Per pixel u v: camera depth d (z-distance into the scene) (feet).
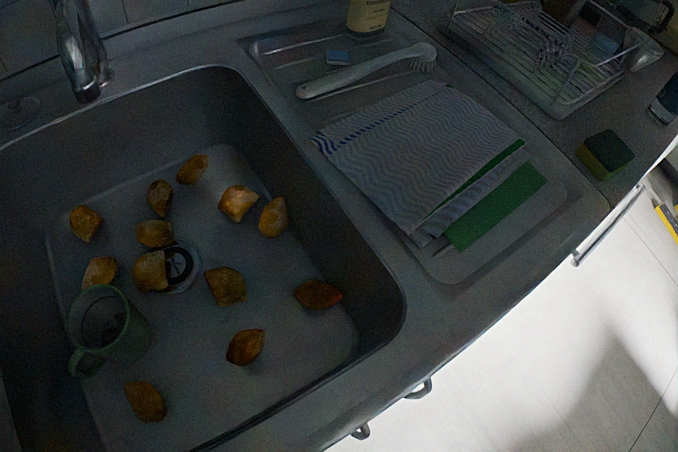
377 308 1.359
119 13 1.478
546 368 4.033
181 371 1.409
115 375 1.350
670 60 2.878
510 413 3.707
